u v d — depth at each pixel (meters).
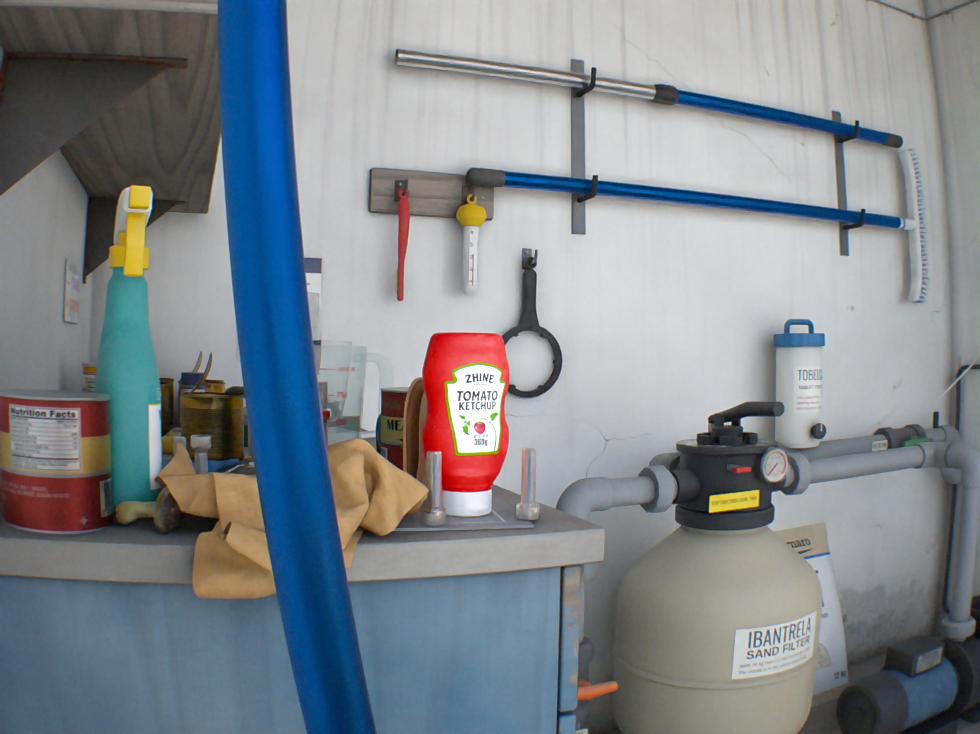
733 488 1.413
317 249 1.602
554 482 1.749
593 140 1.848
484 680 0.610
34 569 0.483
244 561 0.516
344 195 1.630
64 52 0.631
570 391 1.779
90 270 1.297
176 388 1.478
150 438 0.606
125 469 0.590
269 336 0.336
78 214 1.192
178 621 0.528
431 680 0.594
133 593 0.518
